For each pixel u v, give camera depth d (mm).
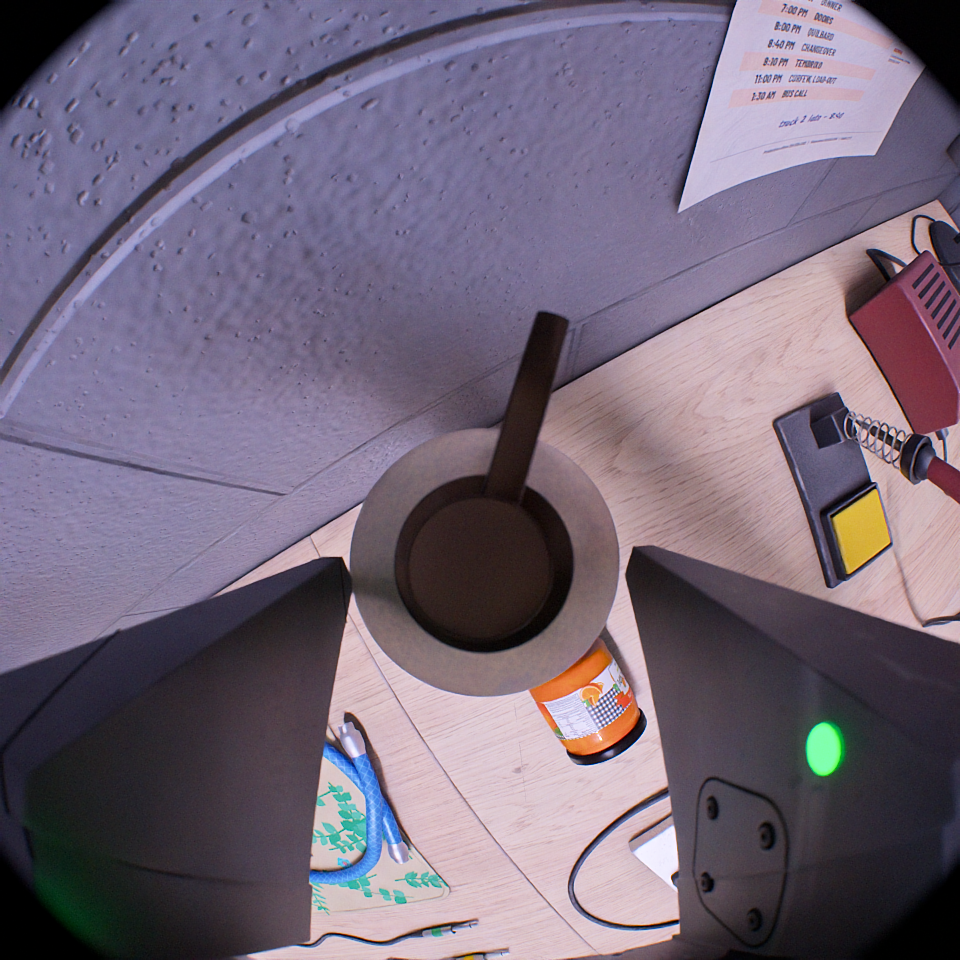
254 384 147
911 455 203
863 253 344
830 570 309
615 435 355
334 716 353
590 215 153
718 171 144
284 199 84
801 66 78
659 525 343
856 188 216
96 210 52
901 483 317
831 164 168
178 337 102
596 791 322
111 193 51
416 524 78
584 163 120
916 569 304
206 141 57
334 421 212
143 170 52
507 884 316
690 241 213
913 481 210
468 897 318
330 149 77
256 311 114
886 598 307
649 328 339
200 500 200
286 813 56
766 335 349
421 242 127
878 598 309
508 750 335
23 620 162
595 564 102
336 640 93
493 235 140
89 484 126
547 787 327
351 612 361
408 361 197
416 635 97
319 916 326
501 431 64
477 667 97
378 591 101
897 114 107
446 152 95
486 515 57
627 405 356
